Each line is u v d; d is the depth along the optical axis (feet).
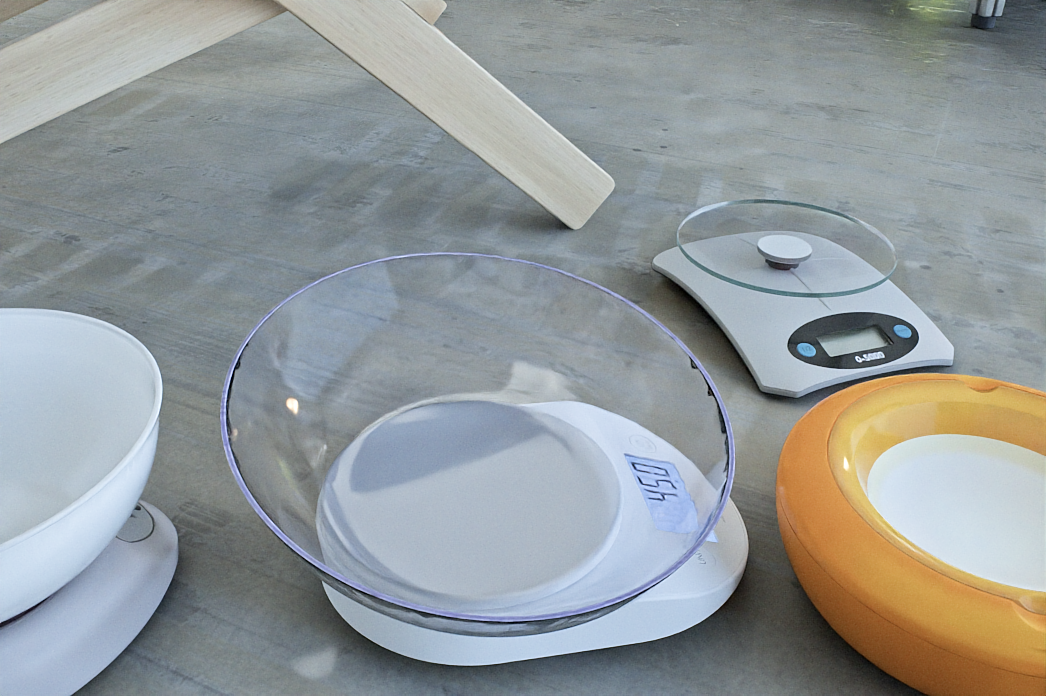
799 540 1.544
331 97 4.058
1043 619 1.338
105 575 1.514
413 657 1.505
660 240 2.904
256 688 1.500
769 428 2.103
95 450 1.647
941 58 4.767
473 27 5.119
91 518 1.286
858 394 1.788
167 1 2.317
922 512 1.700
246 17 2.399
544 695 1.499
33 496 1.629
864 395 1.788
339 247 2.836
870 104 4.090
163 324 2.448
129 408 1.627
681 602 1.520
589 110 3.948
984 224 3.047
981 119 3.954
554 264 2.759
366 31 2.446
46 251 2.796
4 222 2.967
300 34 4.964
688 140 3.659
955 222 3.055
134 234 2.899
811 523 1.527
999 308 2.577
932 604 1.366
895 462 1.760
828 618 1.538
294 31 5.017
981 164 3.505
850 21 5.401
